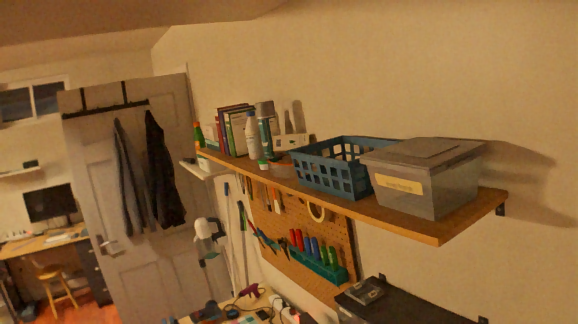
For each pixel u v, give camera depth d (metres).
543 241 0.636
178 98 2.342
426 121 0.818
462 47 0.714
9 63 2.304
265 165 1.089
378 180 0.686
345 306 1.000
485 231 0.738
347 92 1.018
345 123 1.049
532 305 0.666
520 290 0.686
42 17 0.686
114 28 1.029
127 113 2.095
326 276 1.177
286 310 1.551
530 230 0.655
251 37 1.446
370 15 0.897
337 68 1.035
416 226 0.591
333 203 0.749
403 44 0.832
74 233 2.629
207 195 2.463
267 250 1.678
